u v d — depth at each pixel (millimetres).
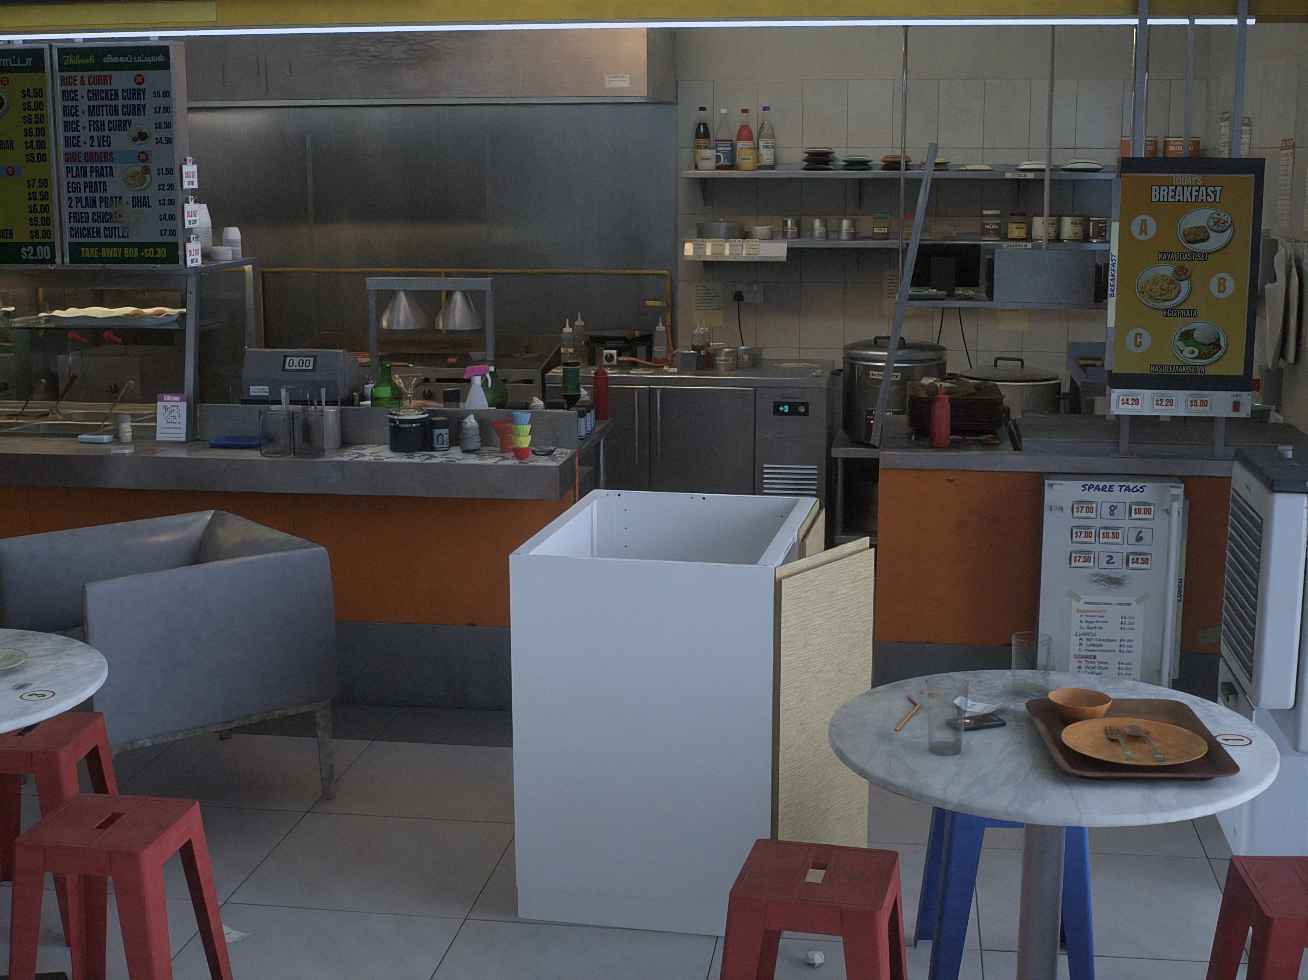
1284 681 4068
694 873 3953
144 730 4420
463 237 8022
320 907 4128
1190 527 5172
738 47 7681
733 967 3115
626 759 3933
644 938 3966
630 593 3855
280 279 8186
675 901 3979
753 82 7698
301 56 7039
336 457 5328
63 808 3507
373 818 4690
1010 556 5267
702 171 7553
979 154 7619
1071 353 7720
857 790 4158
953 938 3586
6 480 5468
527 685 3948
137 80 5466
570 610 3892
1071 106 7524
